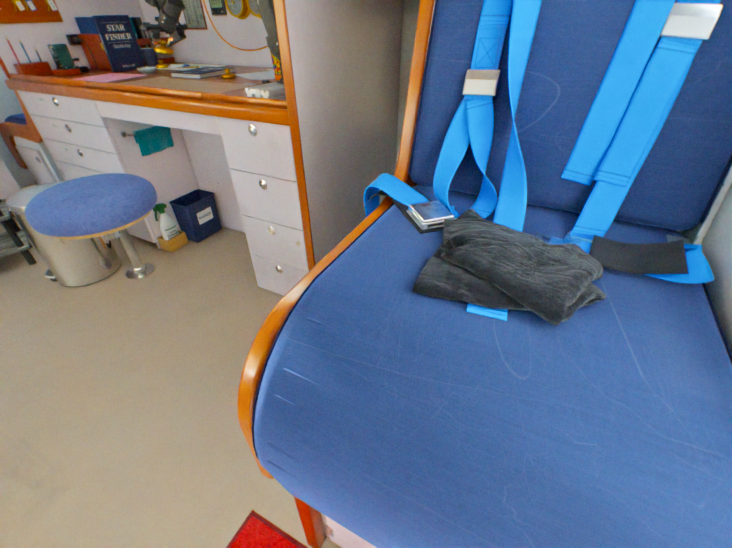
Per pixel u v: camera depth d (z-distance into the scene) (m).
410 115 0.741
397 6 1.478
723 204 0.559
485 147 0.653
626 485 0.314
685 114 0.531
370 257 0.547
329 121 1.272
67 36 1.953
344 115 1.347
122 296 1.740
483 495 0.348
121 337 1.518
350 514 0.435
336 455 0.413
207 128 1.360
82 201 1.172
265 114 1.162
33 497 1.016
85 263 1.760
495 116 0.644
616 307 0.448
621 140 0.565
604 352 0.390
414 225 0.622
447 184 0.635
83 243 1.721
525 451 0.344
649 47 0.518
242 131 1.286
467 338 0.415
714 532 0.289
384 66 1.518
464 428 0.366
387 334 0.433
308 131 1.182
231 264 1.948
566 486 0.327
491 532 0.345
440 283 0.465
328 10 1.108
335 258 0.560
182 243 2.100
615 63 0.547
